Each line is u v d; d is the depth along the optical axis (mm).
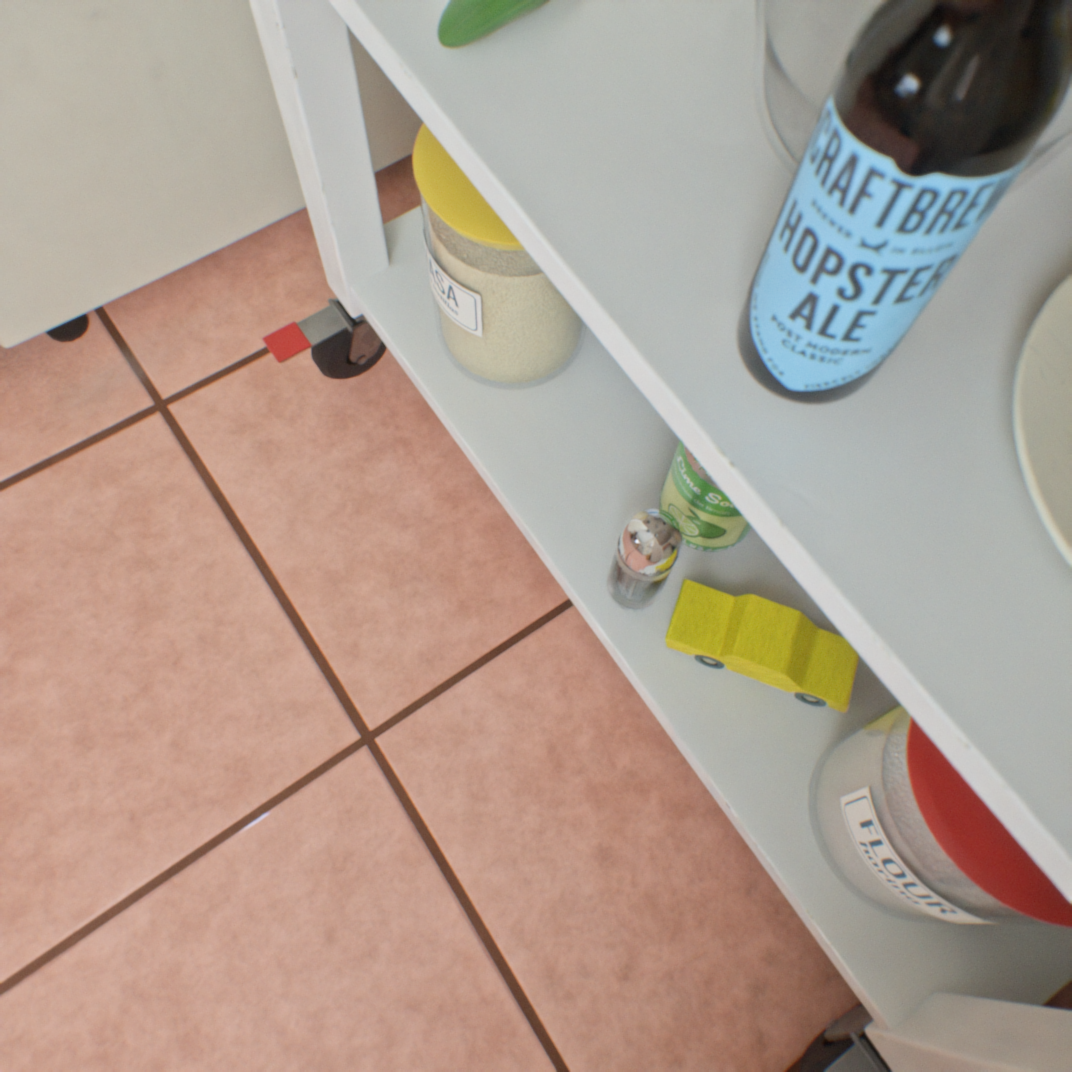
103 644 763
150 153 750
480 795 727
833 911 579
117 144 728
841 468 355
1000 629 334
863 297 301
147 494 811
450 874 708
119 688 750
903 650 330
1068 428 347
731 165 407
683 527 630
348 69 577
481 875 707
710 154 409
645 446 691
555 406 702
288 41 540
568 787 731
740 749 612
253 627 771
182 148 763
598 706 755
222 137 776
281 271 900
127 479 816
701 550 649
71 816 715
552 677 763
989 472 356
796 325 325
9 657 757
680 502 610
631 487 679
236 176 814
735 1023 678
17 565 785
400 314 727
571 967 686
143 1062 660
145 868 703
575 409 701
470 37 418
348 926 692
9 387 845
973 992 567
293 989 677
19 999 672
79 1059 660
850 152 264
